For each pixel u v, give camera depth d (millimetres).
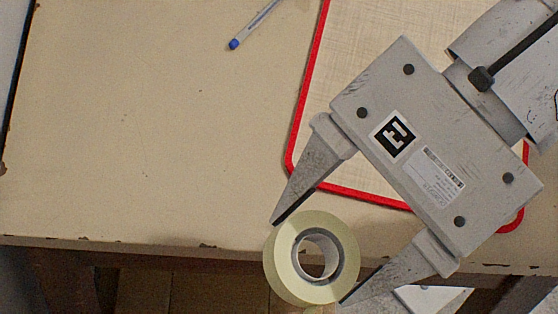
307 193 492
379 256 703
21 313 881
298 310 1209
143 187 717
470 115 448
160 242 693
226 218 709
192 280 1218
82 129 741
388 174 477
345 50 803
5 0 728
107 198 709
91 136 738
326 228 493
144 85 770
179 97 766
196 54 792
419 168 454
